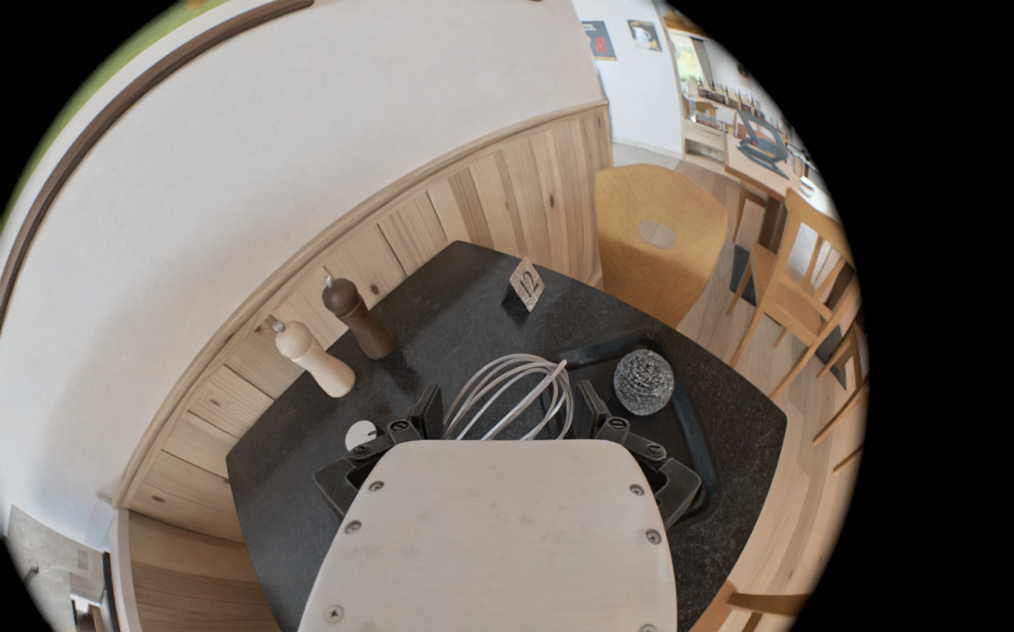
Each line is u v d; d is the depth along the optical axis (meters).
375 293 0.586
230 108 0.228
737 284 0.824
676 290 0.446
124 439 0.367
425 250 0.599
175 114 0.173
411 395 0.396
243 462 0.465
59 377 0.213
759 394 0.174
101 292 0.241
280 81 0.240
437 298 0.485
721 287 0.890
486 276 0.469
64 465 0.246
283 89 0.254
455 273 0.506
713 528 0.149
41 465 0.183
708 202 0.260
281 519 0.364
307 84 0.268
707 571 0.128
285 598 0.288
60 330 0.193
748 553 0.355
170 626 0.267
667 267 0.435
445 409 0.363
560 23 0.298
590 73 0.490
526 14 0.264
